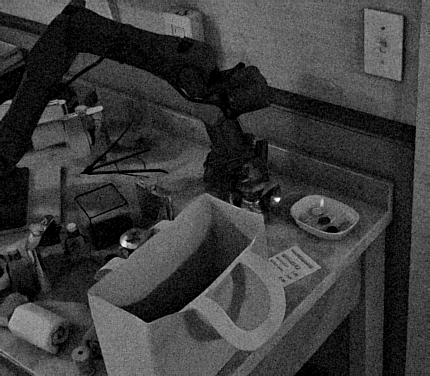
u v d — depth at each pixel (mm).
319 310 1358
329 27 1322
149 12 1597
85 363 1165
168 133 1740
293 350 1325
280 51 1421
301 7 1338
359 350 1577
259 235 1136
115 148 1713
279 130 1530
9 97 1902
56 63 1301
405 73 1271
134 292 1102
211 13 1485
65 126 1649
